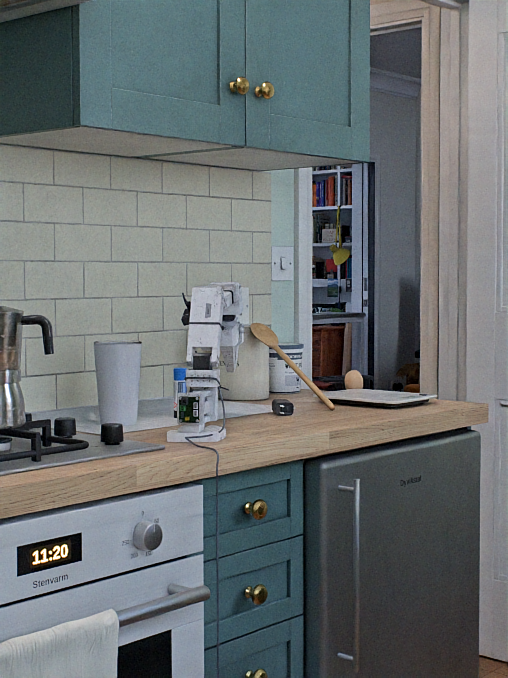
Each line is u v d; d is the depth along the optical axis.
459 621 2.349
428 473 2.239
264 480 1.922
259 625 1.925
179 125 2.081
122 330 2.414
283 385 2.606
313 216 10.025
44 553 1.514
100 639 1.507
